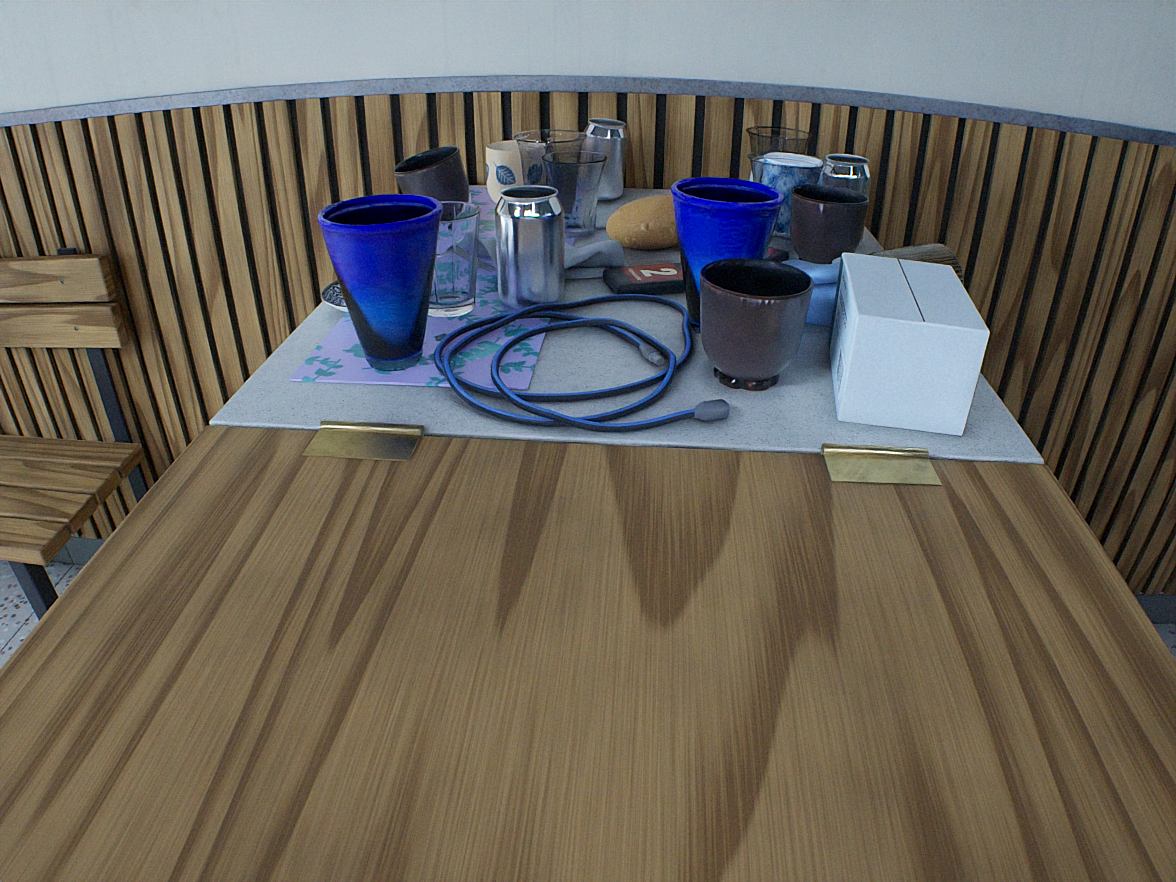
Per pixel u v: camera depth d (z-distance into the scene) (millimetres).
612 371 654
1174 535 1487
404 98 1163
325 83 1155
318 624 399
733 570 441
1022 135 1105
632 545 461
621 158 1098
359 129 1203
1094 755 318
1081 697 349
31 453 1418
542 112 1172
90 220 1300
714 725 347
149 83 1168
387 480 516
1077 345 1283
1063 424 1369
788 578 435
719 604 417
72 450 1430
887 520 480
